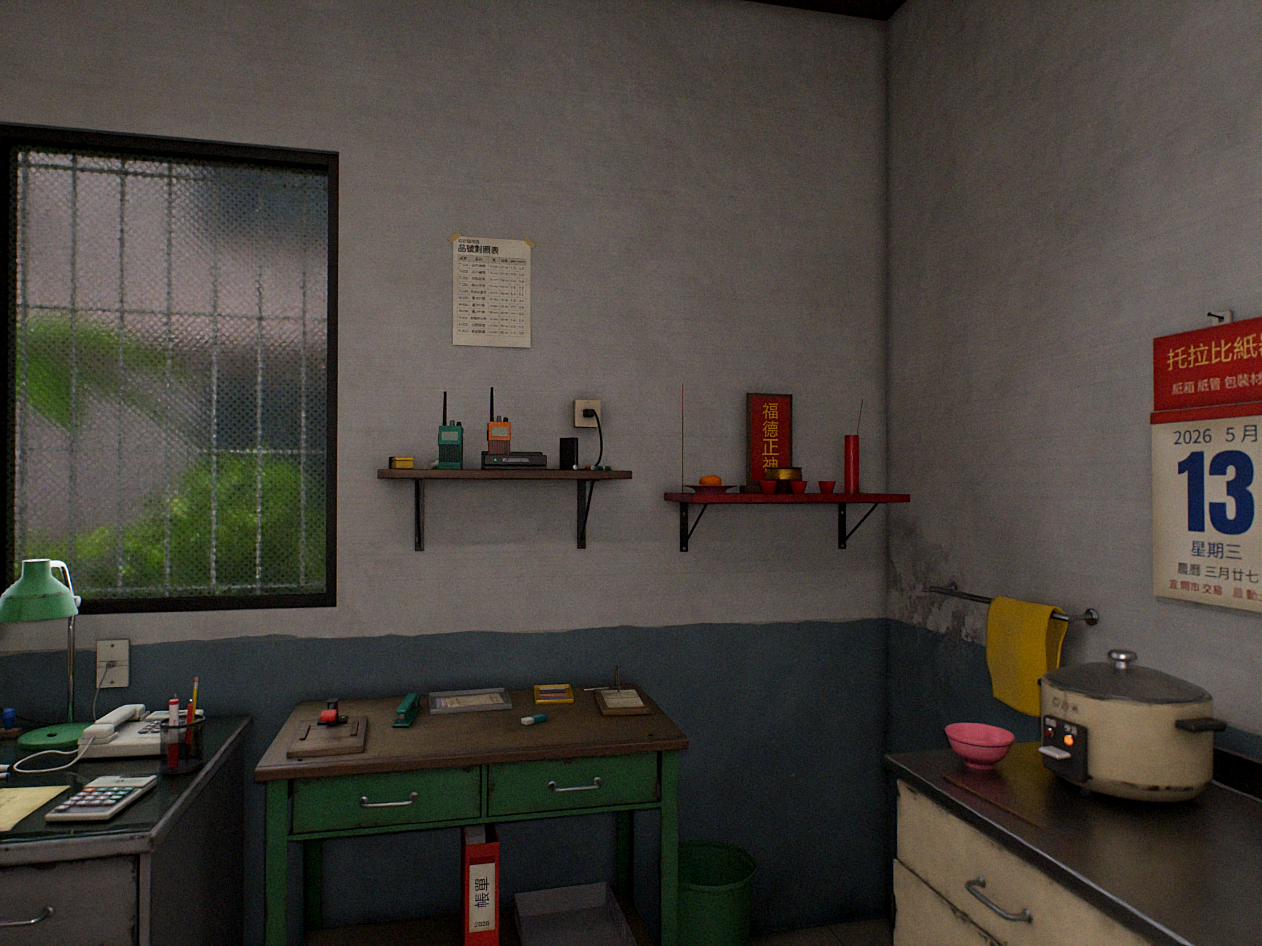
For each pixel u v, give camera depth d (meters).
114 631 1.953
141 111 1.976
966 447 2.054
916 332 2.275
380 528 2.095
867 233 2.419
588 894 2.127
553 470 1.958
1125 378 1.575
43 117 1.928
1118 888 0.994
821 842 2.369
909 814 1.427
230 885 1.867
